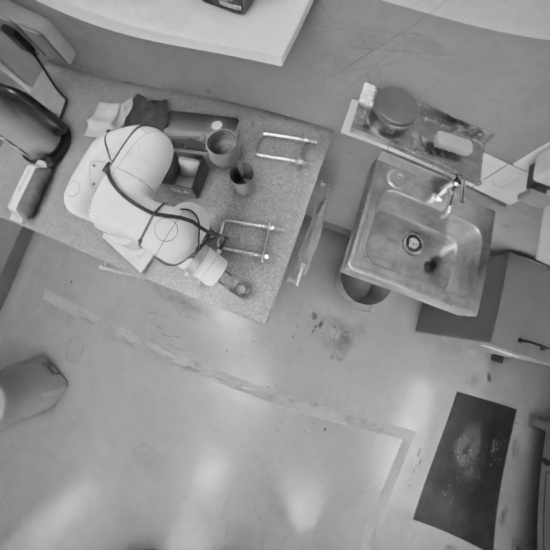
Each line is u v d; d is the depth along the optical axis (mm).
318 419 1515
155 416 1513
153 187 370
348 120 699
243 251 708
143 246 360
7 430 1492
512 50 391
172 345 1571
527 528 1418
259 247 724
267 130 770
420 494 1441
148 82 782
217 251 637
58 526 1421
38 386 1340
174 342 1574
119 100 793
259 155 749
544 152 512
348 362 1558
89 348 1564
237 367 1556
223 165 718
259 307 705
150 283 1618
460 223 804
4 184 756
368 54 483
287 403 1528
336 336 1578
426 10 379
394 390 1533
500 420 1492
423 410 1514
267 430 1507
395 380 1541
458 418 1499
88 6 372
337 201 1254
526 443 1477
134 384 1538
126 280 1621
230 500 1444
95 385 1534
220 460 1480
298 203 740
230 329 1584
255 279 714
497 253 1070
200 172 696
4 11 652
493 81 439
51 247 1651
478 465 1456
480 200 773
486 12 362
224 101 785
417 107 510
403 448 1483
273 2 372
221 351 1568
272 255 703
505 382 1528
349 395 1533
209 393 1536
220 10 370
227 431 1505
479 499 1431
